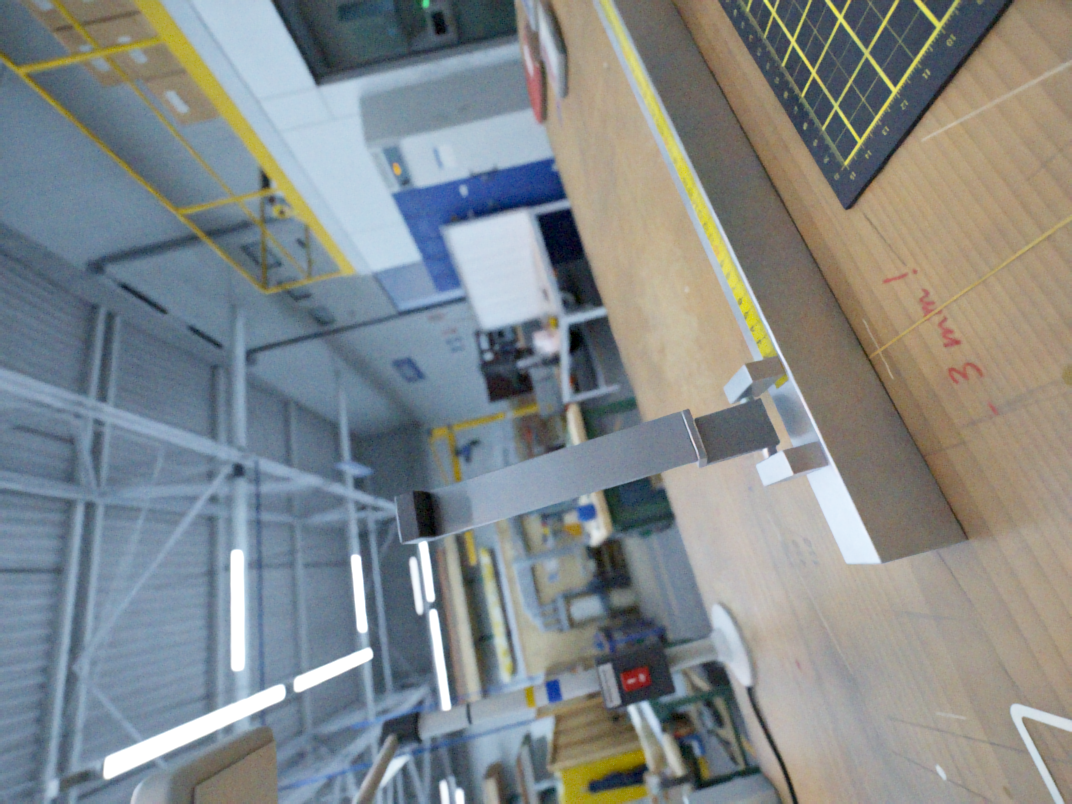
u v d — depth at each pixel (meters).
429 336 12.072
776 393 0.273
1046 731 0.206
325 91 3.427
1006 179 0.168
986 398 0.195
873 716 0.337
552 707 6.349
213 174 3.844
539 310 5.643
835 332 0.261
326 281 9.134
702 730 5.697
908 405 0.236
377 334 11.402
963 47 0.168
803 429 0.255
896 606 0.283
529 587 9.434
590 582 9.191
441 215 4.147
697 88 0.333
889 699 0.313
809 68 0.241
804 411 0.250
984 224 0.179
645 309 0.644
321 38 5.421
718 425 0.278
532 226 4.079
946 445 0.220
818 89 0.239
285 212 4.684
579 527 5.310
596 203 0.769
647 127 0.480
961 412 0.208
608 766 6.092
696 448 0.251
